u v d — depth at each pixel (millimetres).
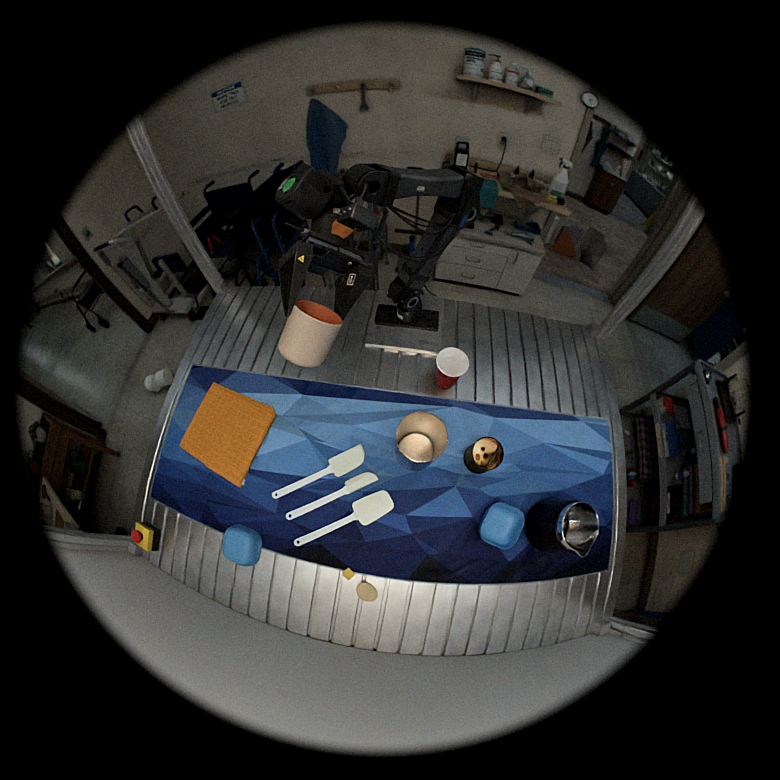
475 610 463
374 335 757
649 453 1147
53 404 954
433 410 674
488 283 1882
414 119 1114
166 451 632
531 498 567
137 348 1900
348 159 1450
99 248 973
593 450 605
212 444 628
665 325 1709
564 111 741
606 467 581
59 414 1006
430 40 550
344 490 586
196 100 813
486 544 529
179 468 612
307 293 860
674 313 1530
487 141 1146
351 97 1000
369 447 638
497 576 493
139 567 417
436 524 557
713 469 500
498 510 555
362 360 741
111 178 896
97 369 1835
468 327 783
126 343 1943
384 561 524
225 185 1639
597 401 672
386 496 574
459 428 652
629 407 1245
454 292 1990
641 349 1763
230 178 1578
